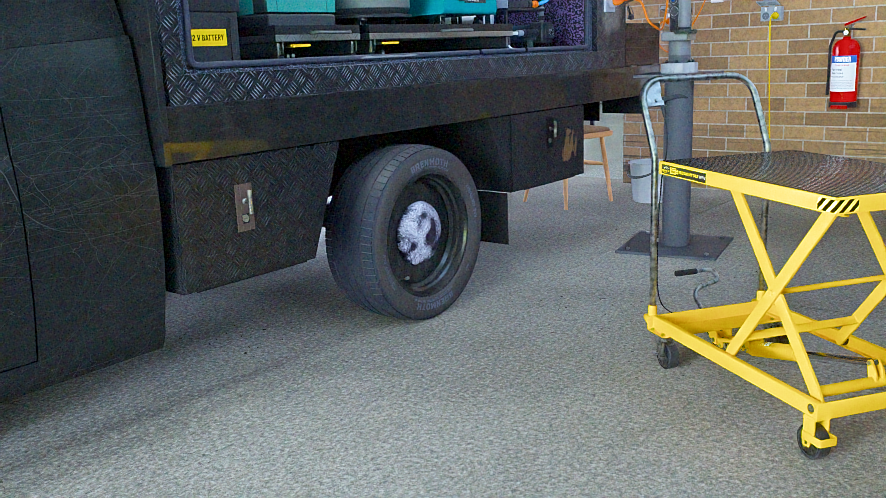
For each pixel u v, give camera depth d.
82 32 2.079
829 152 5.130
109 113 2.107
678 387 2.446
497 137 3.356
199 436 2.256
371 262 2.858
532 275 3.703
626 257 3.946
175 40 2.179
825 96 5.080
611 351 2.754
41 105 1.973
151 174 2.194
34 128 1.960
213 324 3.203
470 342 2.892
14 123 1.924
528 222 4.817
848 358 2.113
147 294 2.244
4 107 1.907
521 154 3.494
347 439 2.204
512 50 3.360
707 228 4.479
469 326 3.059
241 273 2.444
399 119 2.869
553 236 4.440
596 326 3.003
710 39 5.443
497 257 4.045
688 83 3.885
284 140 2.491
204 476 2.039
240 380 2.636
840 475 1.922
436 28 3.109
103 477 2.053
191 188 2.281
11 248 1.922
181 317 3.306
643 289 3.426
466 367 2.667
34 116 1.960
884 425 2.156
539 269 3.798
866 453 2.017
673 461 2.018
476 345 2.861
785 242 4.107
